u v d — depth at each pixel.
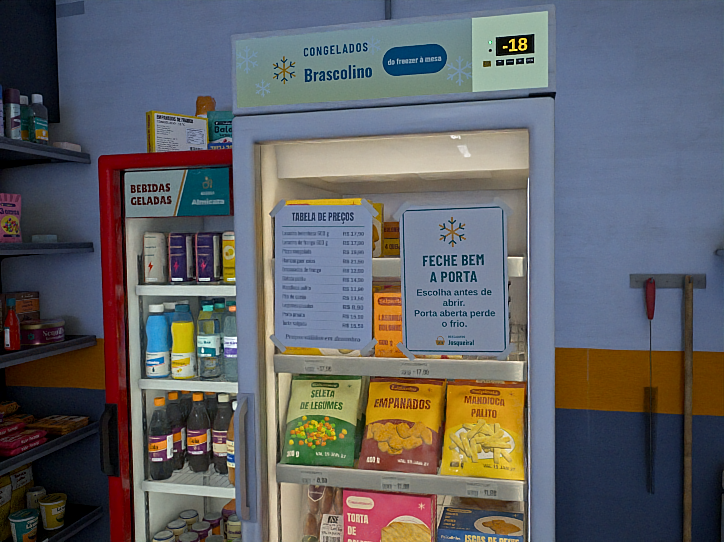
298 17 2.285
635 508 2.101
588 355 2.112
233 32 2.345
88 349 2.550
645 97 2.035
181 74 2.400
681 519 2.070
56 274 2.568
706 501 2.050
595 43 2.061
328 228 1.339
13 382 2.640
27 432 2.247
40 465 2.629
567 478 2.146
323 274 1.347
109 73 2.470
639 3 2.026
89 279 2.534
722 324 2.015
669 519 2.078
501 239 1.259
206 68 2.376
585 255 2.099
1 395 2.628
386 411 1.478
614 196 2.070
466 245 1.275
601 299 2.094
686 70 2.004
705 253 2.016
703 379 2.035
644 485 2.091
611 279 2.084
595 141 2.075
